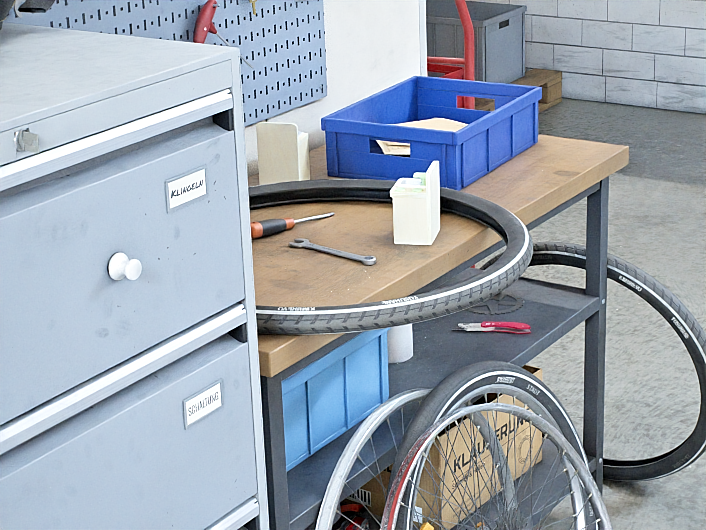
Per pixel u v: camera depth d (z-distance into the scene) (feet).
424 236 8.729
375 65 11.353
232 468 7.146
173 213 6.490
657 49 22.433
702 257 16.654
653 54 22.491
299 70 10.477
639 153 20.537
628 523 11.347
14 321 5.812
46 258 5.900
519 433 10.852
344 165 10.019
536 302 10.731
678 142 20.974
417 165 9.744
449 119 10.972
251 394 7.187
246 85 10.015
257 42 10.038
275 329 7.523
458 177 9.653
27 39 7.020
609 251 16.941
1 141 5.609
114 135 6.109
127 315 6.350
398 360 9.815
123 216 6.230
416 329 10.345
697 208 18.249
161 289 6.505
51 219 5.889
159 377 6.696
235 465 7.162
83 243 6.059
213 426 6.969
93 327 6.188
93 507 6.367
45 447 6.120
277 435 7.706
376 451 8.670
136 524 6.621
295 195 9.638
